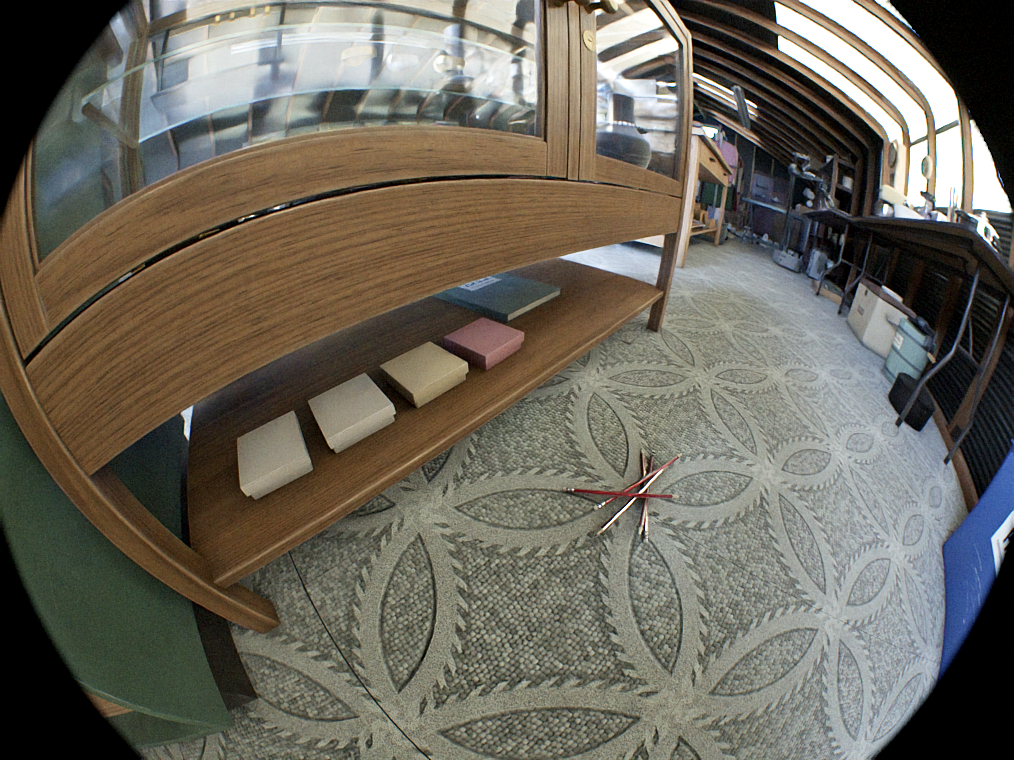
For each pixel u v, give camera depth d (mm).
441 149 200
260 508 257
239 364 156
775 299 1331
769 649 188
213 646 144
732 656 203
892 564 164
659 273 805
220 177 99
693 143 1167
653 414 595
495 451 526
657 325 882
